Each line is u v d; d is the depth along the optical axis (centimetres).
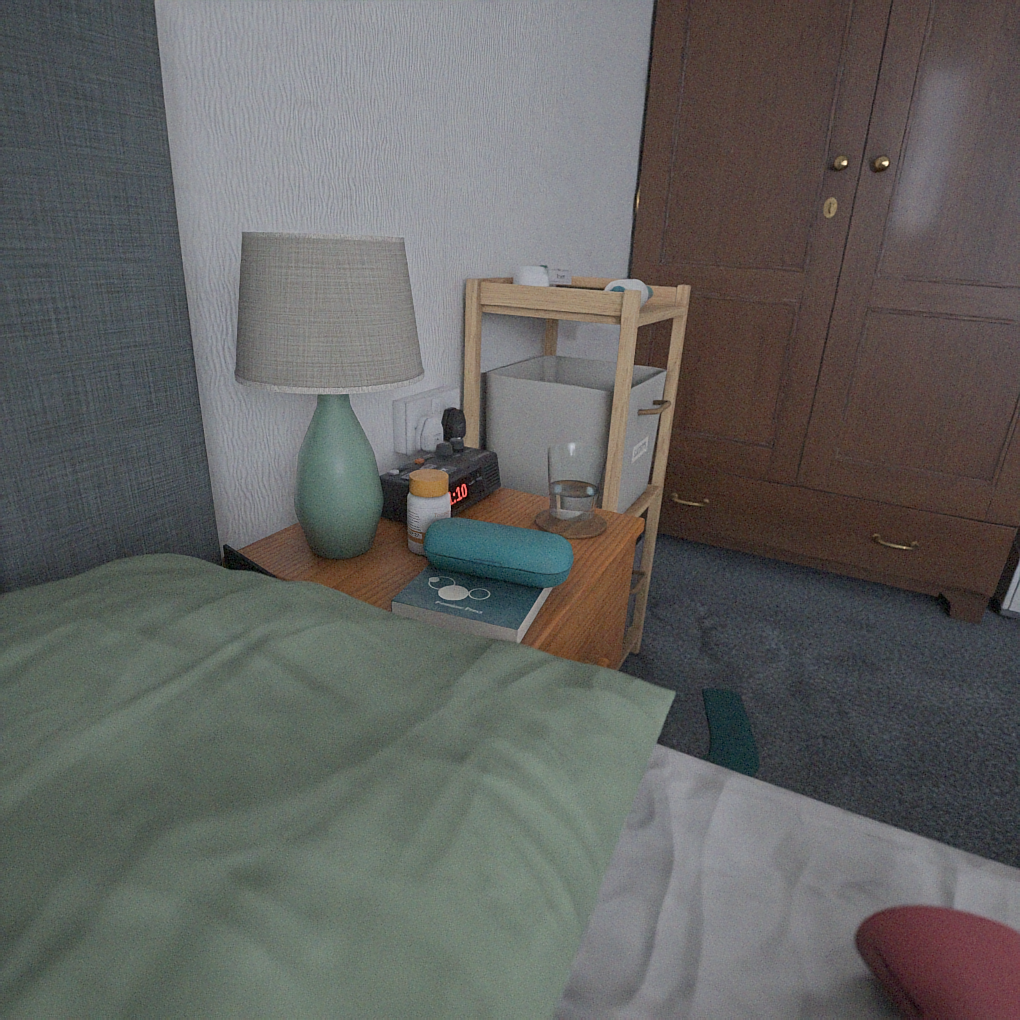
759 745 125.4
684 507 197.8
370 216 85.8
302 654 32.0
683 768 40.3
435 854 21.3
